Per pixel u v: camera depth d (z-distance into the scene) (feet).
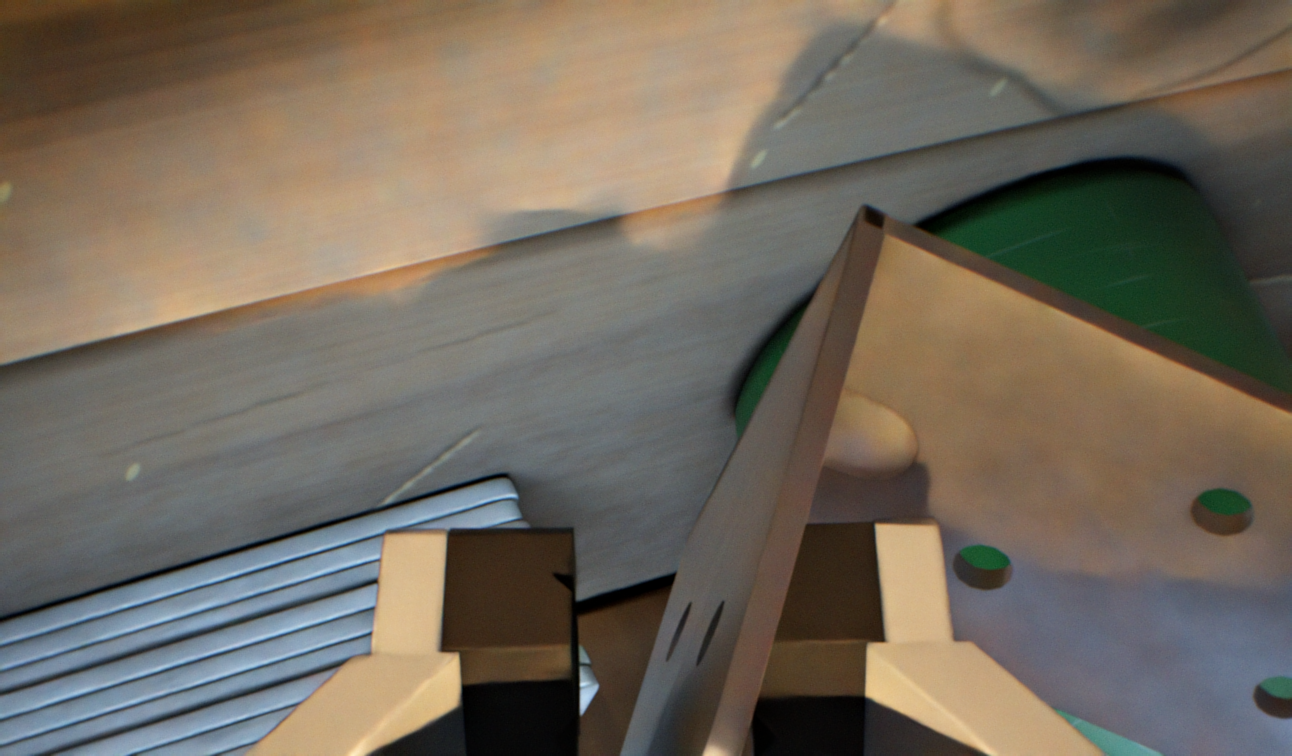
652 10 1.189
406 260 1.295
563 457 1.566
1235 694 0.910
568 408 1.512
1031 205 1.471
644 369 1.508
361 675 0.770
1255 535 0.866
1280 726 0.915
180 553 1.474
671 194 1.342
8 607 1.446
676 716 0.773
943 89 1.357
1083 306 0.831
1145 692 0.917
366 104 1.164
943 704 0.757
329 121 1.164
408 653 0.777
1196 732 0.924
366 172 1.212
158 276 1.218
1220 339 1.477
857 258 0.811
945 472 0.874
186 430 1.357
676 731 0.761
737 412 1.565
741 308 1.489
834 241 1.462
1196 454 0.851
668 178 1.327
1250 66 1.468
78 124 1.091
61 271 1.181
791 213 1.414
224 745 1.457
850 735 0.798
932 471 0.875
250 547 1.503
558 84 1.212
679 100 1.266
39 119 1.076
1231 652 0.899
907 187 1.440
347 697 0.762
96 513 1.395
